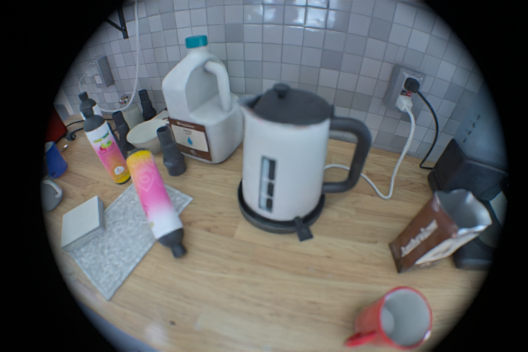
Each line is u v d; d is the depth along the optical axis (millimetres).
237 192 414
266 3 374
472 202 248
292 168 285
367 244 363
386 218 405
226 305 282
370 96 488
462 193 253
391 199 442
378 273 321
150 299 273
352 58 430
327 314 276
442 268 316
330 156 540
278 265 334
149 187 316
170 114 431
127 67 549
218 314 271
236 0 377
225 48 474
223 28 434
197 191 440
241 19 411
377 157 548
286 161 277
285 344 244
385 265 331
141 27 443
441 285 292
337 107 536
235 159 517
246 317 271
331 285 309
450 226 213
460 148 358
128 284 283
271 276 320
